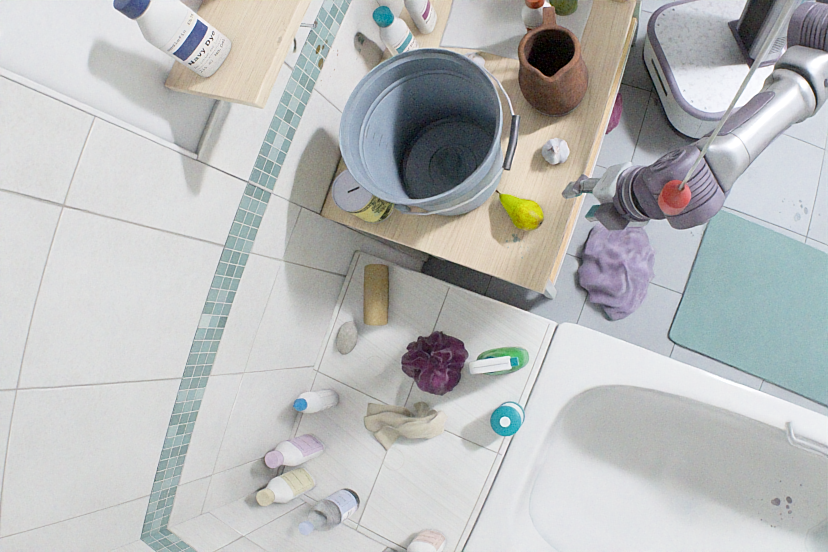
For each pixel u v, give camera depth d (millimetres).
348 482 1278
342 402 1305
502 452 1163
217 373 972
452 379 1156
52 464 649
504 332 1192
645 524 1425
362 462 1271
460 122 1025
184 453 947
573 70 803
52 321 596
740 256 1518
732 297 1516
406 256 1709
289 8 589
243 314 991
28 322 561
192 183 755
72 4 479
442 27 1066
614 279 1594
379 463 1257
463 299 1232
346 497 1213
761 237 1500
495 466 1164
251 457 1196
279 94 861
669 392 1082
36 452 617
